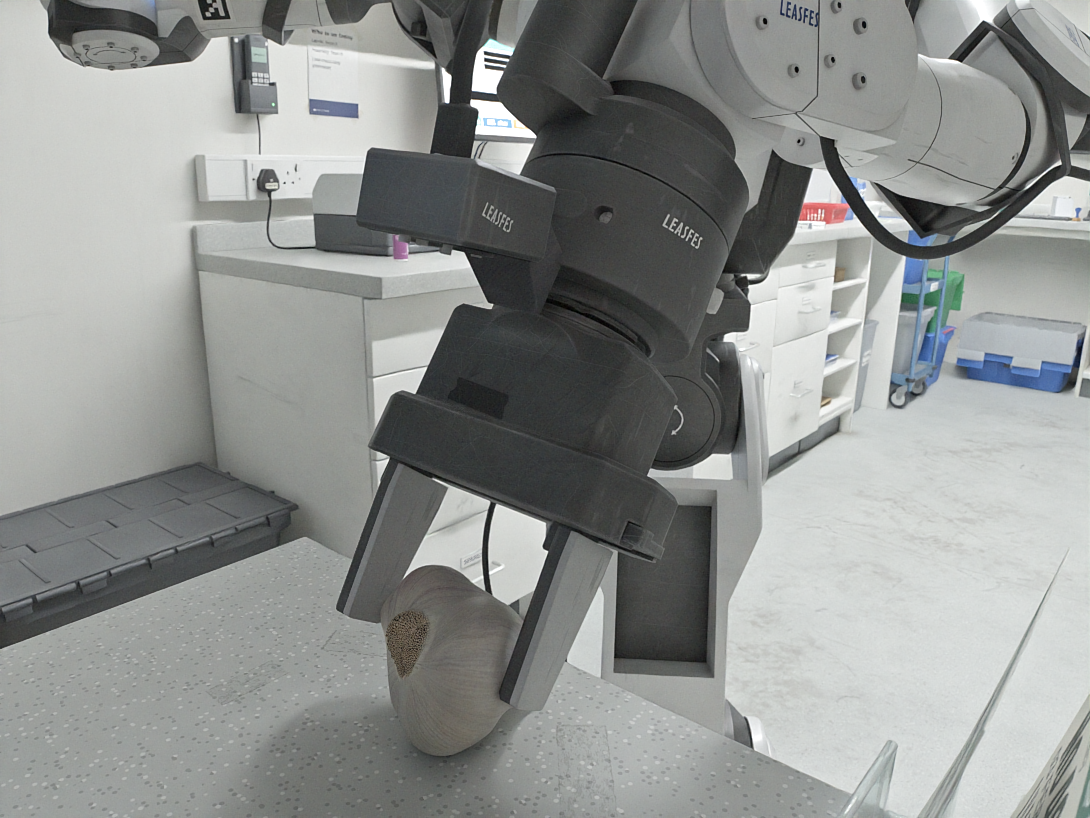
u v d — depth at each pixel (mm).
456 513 1725
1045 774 174
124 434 1764
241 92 1798
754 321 2645
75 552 1405
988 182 426
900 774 1550
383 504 309
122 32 645
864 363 3892
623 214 280
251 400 1775
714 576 699
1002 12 448
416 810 261
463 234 220
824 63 300
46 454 1645
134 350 1747
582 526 260
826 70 301
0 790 262
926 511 2800
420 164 226
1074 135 449
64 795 261
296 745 290
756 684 1836
